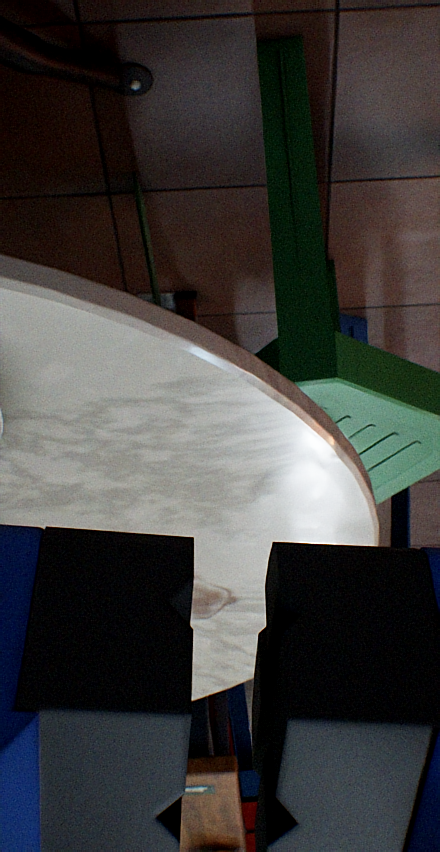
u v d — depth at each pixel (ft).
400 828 0.245
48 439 2.759
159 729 0.228
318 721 0.227
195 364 2.525
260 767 0.286
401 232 6.095
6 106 5.292
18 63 4.721
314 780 0.237
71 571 0.253
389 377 4.601
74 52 5.053
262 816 0.261
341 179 5.755
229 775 5.119
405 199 5.889
